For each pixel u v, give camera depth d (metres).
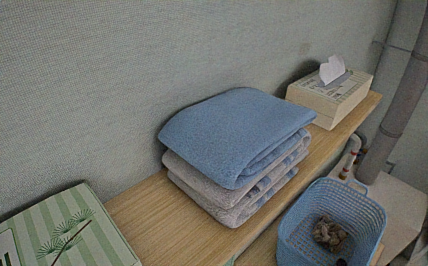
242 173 0.276
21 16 0.186
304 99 0.508
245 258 1.021
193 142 0.301
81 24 0.226
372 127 1.456
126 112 0.313
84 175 0.312
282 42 0.492
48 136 0.255
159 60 0.311
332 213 1.191
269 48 0.470
